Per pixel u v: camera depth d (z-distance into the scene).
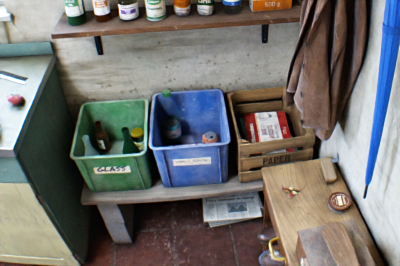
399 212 0.943
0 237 1.162
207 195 1.483
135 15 1.359
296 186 1.284
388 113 1.002
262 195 1.946
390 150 0.995
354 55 1.140
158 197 1.432
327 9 1.073
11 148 0.949
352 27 1.138
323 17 1.078
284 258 1.071
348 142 1.289
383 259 1.028
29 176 1.065
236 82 1.758
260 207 1.787
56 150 1.352
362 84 1.158
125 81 1.615
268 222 1.489
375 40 1.058
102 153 1.607
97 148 1.630
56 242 1.223
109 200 1.381
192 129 1.770
